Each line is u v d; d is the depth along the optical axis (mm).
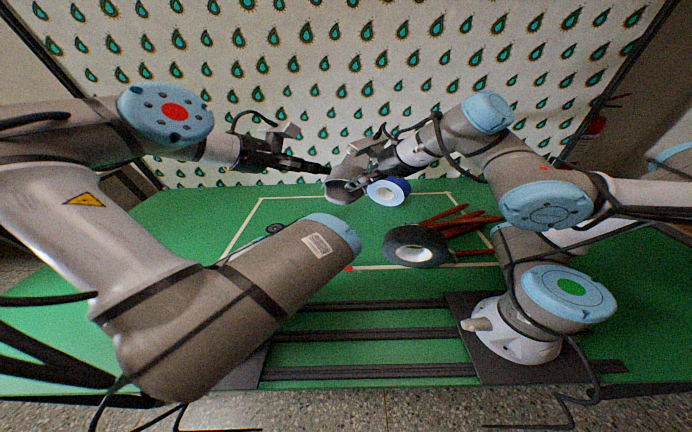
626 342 405
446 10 603
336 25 623
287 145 888
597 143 1340
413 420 812
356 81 725
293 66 693
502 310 358
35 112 150
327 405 859
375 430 794
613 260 568
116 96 183
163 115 182
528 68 705
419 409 838
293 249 179
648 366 373
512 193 207
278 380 373
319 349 417
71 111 160
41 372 98
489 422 799
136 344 120
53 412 876
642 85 1111
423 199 862
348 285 537
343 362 397
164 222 802
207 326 132
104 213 150
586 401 279
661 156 286
